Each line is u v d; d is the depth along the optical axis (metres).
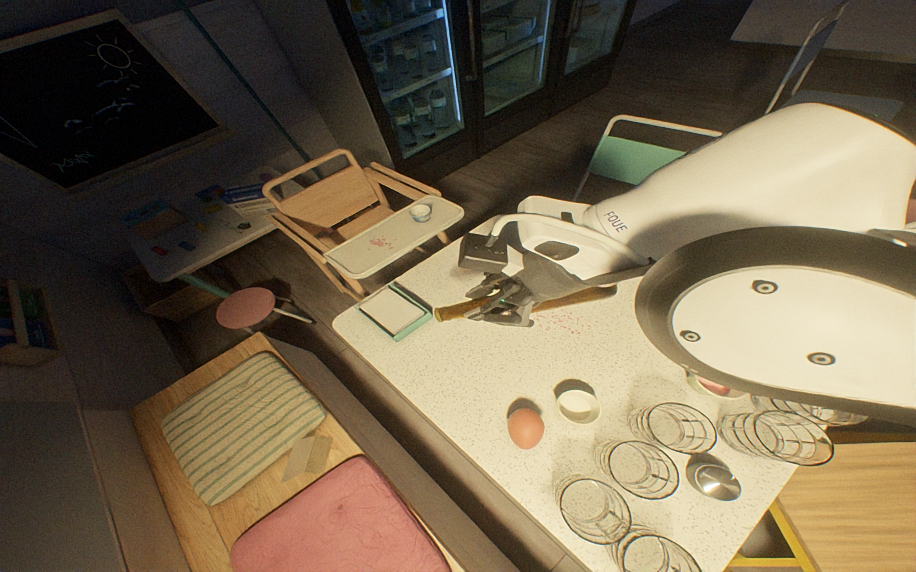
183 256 1.306
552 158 2.134
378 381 1.355
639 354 0.589
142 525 0.718
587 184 1.929
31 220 1.457
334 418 0.870
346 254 0.816
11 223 1.423
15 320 0.911
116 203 1.608
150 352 1.373
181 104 1.470
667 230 0.210
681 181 0.195
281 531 0.694
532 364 0.605
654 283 0.158
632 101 2.431
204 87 1.499
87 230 1.613
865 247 0.108
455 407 0.577
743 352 0.126
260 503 0.769
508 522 1.011
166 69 1.361
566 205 0.260
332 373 1.326
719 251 0.135
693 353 0.142
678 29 3.116
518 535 0.989
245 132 1.738
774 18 2.434
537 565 0.942
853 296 0.105
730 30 2.944
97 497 0.672
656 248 0.223
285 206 0.972
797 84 1.459
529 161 2.149
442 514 0.848
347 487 0.729
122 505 0.724
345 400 1.123
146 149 1.508
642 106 2.369
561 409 0.543
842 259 0.109
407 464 0.999
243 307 1.356
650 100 2.404
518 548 0.971
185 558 0.721
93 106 1.306
